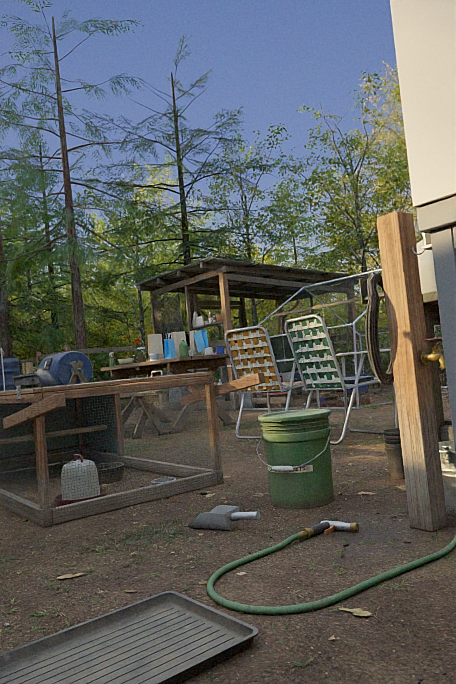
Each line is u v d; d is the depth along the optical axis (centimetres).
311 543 181.5
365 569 154.9
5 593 162.9
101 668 113.9
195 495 269.1
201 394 304.4
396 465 263.2
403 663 106.2
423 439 182.4
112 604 147.4
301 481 225.7
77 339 1129.9
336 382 396.7
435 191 72.0
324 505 227.6
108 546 199.6
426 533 180.5
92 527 227.9
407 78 74.4
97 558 187.2
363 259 1227.0
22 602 154.8
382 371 193.8
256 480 290.9
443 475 195.7
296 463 226.0
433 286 233.7
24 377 1007.6
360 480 267.5
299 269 913.4
